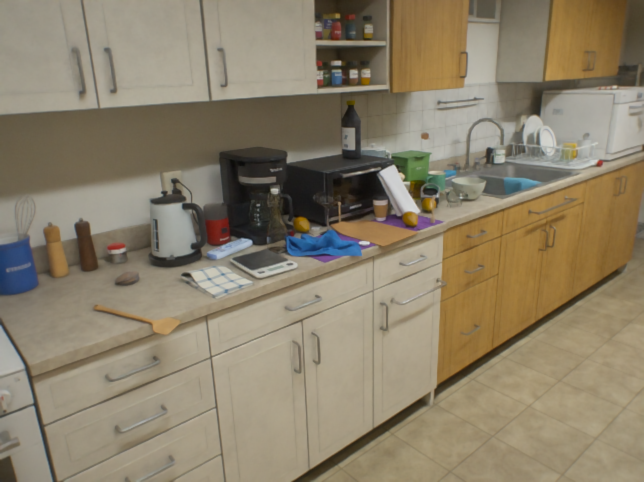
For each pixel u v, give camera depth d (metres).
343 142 2.310
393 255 1.978
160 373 1.423
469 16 3.154
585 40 3.231
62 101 1.381
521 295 2.795
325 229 2.099
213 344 1.519
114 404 1.354
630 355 2.812
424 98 2.839
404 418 2.365
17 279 1.550
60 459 1.291
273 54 1.775
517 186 2.848
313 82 1.914
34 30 1.304
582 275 3.301
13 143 1.616
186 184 2.031
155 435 1.466
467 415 2.372
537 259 2.824
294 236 2.023
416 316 2.170
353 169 2.121
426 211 2.313
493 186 2.972
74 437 1.302
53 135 1.684
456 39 2.406
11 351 1.245
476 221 2.332
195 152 2.026
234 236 2.046
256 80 1.754
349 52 2.313
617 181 3.335
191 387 1.501
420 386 2.312
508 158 3.480
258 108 2.169
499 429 2.275
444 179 2.646
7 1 1.254
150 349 1.387
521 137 3.608
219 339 1.529
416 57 2.255
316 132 2.403
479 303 2.515
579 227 3.101
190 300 1.482
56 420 1.270
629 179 3.468
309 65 1.885
